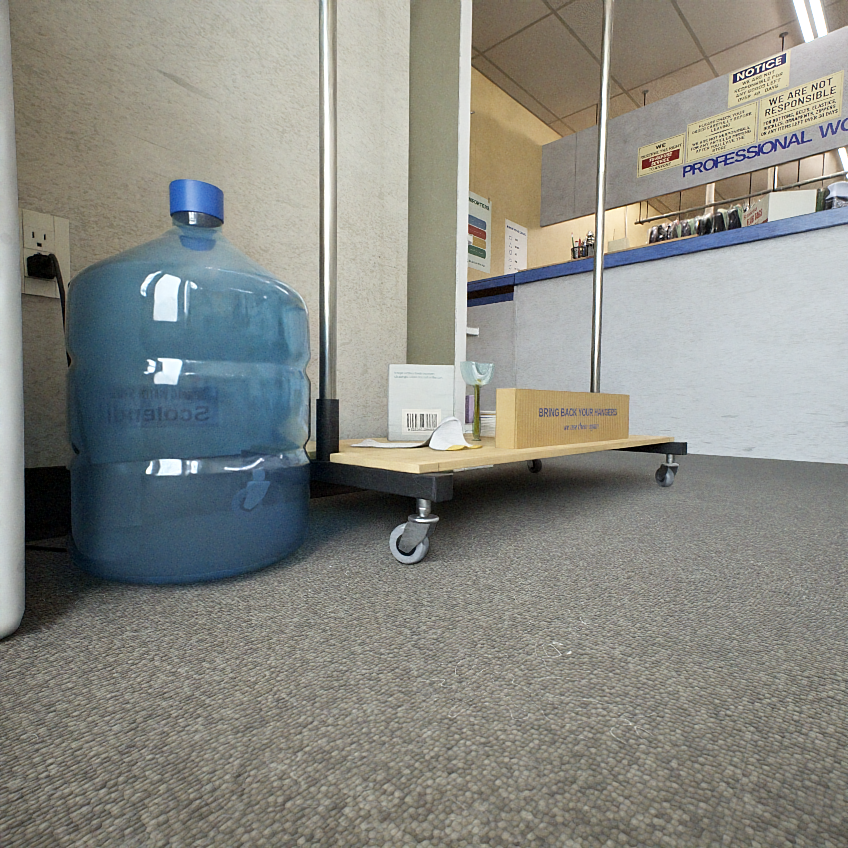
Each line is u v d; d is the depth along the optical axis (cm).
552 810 26.0
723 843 24.4
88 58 78.5
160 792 27.0
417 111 138.0
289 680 37.5
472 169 423.6
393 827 24.8
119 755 29.8
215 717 33.2
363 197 116.8
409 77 135.5
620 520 91.4
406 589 55.9
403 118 125.0
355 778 27.9
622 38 388.0
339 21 110.8
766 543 77.6
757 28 380.4
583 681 37.9
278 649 42.1
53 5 75.5
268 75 99.3
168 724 32.5
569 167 480.2
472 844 24.0
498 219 452.0
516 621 48.0
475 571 62.2
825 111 356.6
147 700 35.1
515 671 39.1
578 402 101.2
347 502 104.7
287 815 25.5
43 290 74.7
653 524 88.7
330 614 49.1
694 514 97.6
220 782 27.6
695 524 89.3
